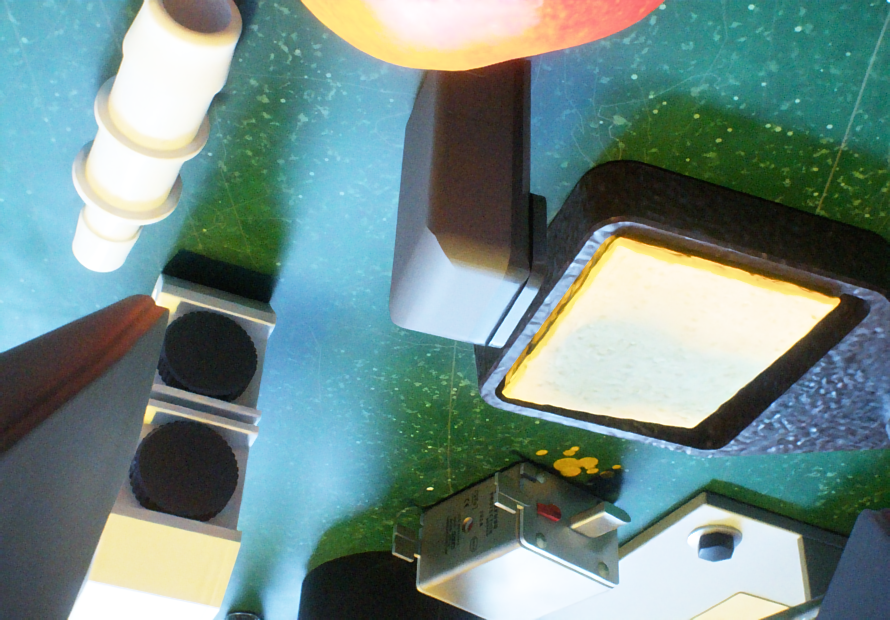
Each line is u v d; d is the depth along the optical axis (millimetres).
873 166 287
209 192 304
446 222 228
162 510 282
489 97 252
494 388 336
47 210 312
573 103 276
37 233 320
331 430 390
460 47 175
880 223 302
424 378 364
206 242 319
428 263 231
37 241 322
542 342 315
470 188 235
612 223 281
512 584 402
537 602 413
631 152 287
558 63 267
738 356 313
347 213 308
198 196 305
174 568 280
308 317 343
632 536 437
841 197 296
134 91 251
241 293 336
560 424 381
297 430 390
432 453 398
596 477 405
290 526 442
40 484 69
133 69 246
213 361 307
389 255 320
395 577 447
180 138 261
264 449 401
